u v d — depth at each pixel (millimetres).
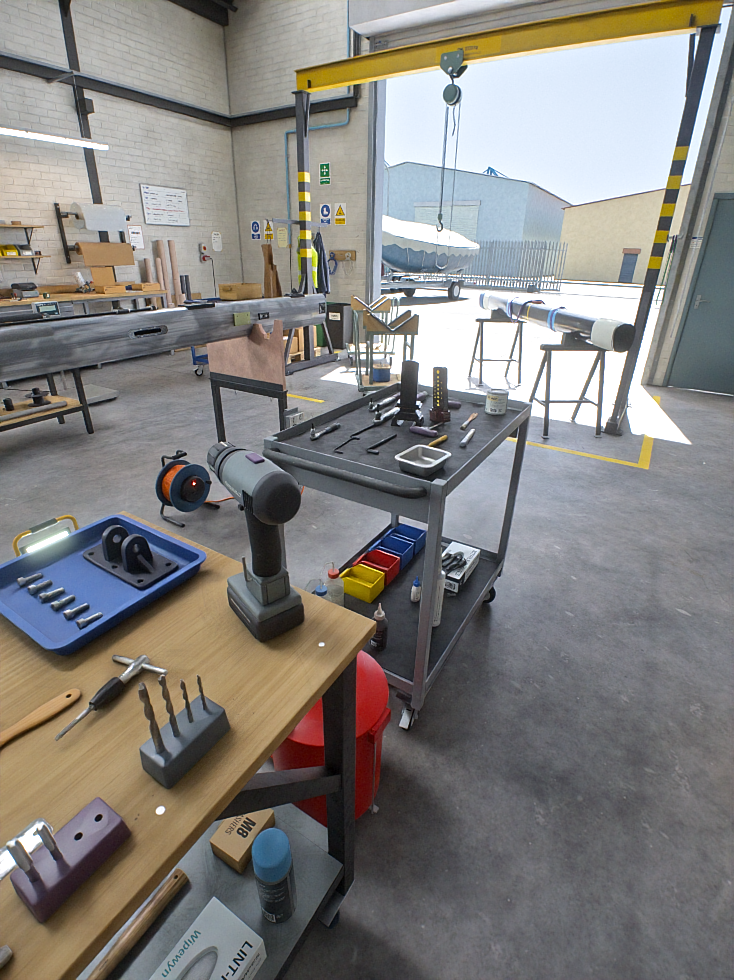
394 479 1151
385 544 2092
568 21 3653
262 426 4158
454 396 1868
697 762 1421
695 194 4887
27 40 5052
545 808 1301
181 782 464
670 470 3453
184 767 468
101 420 4249
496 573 1941
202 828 437
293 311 2973
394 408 1650
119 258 6367
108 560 778
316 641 643
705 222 5012
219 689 568
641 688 1677
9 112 5111
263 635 628
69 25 5338
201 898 857
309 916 837
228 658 612
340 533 2594
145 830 423
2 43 4875
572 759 1433
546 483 3212
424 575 1217
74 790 453
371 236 7062
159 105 6444
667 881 1135
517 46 3892
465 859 1185
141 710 538
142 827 425
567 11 4846
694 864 1168
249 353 2809
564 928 1053
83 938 349
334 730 741
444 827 1255
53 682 569
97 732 511
